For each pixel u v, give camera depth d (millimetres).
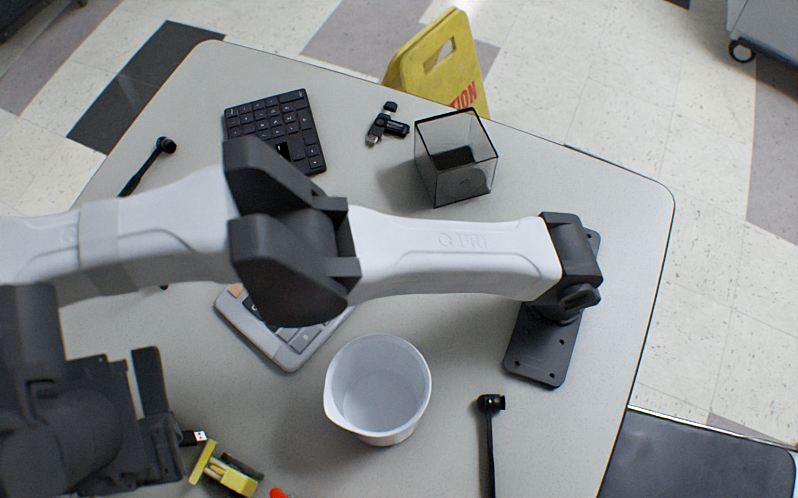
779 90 1746
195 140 767
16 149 1751
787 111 1700
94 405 334
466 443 574
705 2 1963
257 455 576
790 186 1558
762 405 1263
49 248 327
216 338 637
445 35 1051
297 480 563
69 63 1930
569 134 1661
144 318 650
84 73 1894
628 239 672
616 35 1860
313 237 398
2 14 1851
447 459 568
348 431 585
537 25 1884
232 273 355
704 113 1693
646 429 844
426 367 507
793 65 1596
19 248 327
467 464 565
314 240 397
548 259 488
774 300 1391
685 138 1647
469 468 563
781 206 1526
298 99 777
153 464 367
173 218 335
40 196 1649
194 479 535
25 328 267
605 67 1787
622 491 804
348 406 594
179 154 758
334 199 422
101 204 341
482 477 558
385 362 587
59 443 261
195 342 635
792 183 1563
